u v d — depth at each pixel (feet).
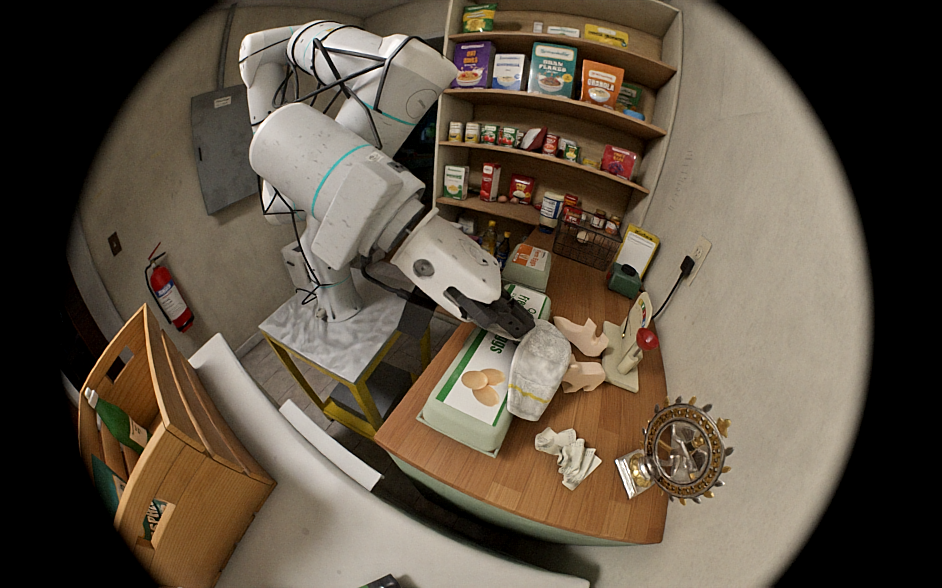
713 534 0.292
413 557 0.670
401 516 0.818
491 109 3.398
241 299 3.867
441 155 3.453
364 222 0.547
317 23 0.361
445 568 0.645
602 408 1.079
